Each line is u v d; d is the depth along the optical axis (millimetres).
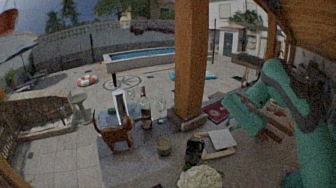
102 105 2735
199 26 546
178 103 784
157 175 482
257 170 422
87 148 1561
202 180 351
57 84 4147
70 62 6504
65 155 1336
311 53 3470
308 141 106
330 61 2063
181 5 527
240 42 8020
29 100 1475
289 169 329
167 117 891
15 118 1269
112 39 7949
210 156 551
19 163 745
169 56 6266
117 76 4657
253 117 363
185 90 685
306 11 815
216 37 10696
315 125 97
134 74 4810
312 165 70
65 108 2019
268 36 1326
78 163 1276
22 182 292
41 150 1244
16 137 1052
